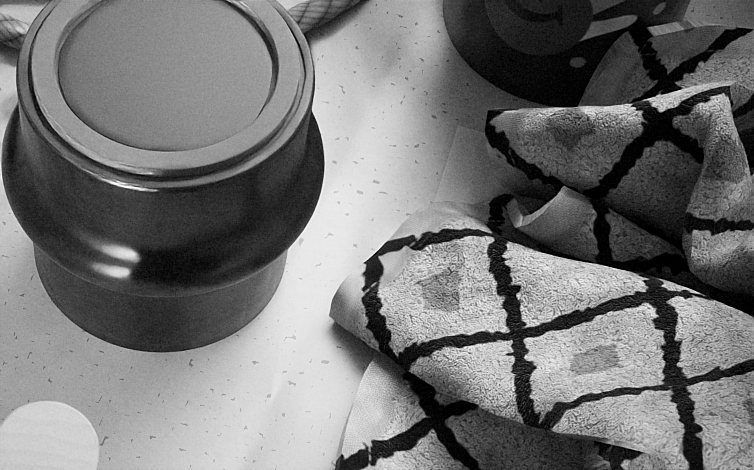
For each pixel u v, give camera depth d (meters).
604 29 0.564
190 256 0.484
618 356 0.487
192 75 0.482
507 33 0.579
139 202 0.465
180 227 0.474
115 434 0.514
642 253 0.530
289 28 0.495
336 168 0.577
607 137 0.520
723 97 0.511
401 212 0.568
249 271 0.492
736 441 0.440
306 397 0.525
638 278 0.510
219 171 0.464
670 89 0.583
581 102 0.586
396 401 0.519
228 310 0.520
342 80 0.599
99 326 0.524
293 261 0.554
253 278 0.515
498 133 0.540
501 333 0.511
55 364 0.527
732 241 0.512
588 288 0.509
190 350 0.533
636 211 0.535
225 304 0.515
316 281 0.550
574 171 0.532
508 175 0.547
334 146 0.582
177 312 0.510
